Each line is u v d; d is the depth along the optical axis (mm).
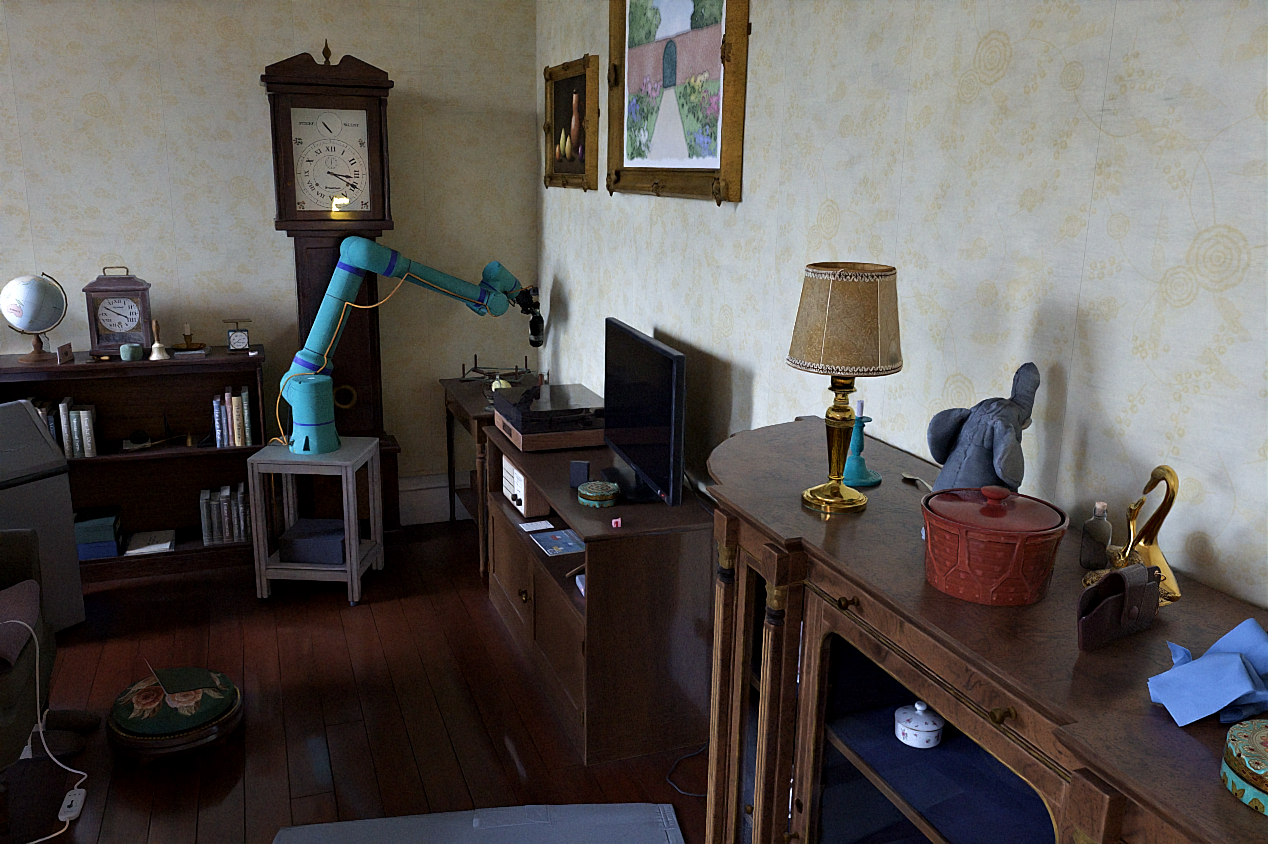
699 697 3053
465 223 4709
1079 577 1498
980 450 1629
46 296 3944
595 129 3910
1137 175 1578
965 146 1947
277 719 3189
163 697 2936
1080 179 1686
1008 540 1354
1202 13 1454
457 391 4538
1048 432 1793
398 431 4826
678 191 3098
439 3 4448
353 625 3847
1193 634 1317
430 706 3282
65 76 4025
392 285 4658
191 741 2893
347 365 4431
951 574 1413
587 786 2873
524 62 4634
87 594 4076
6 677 2616
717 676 1932
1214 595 1442
